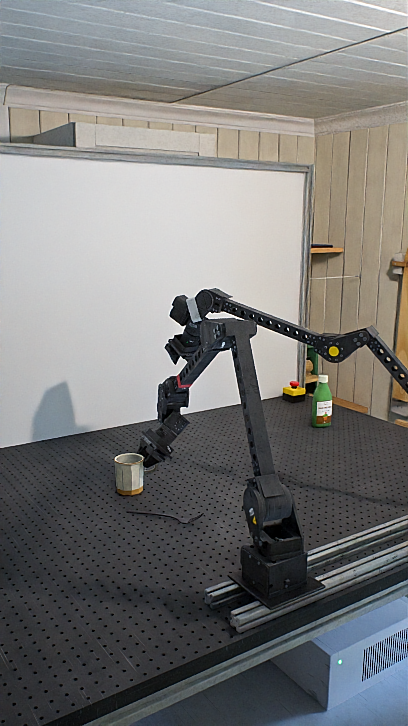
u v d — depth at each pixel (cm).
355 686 190.8
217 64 207.3
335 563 140.5
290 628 121.8
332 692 185.1
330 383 336.2
